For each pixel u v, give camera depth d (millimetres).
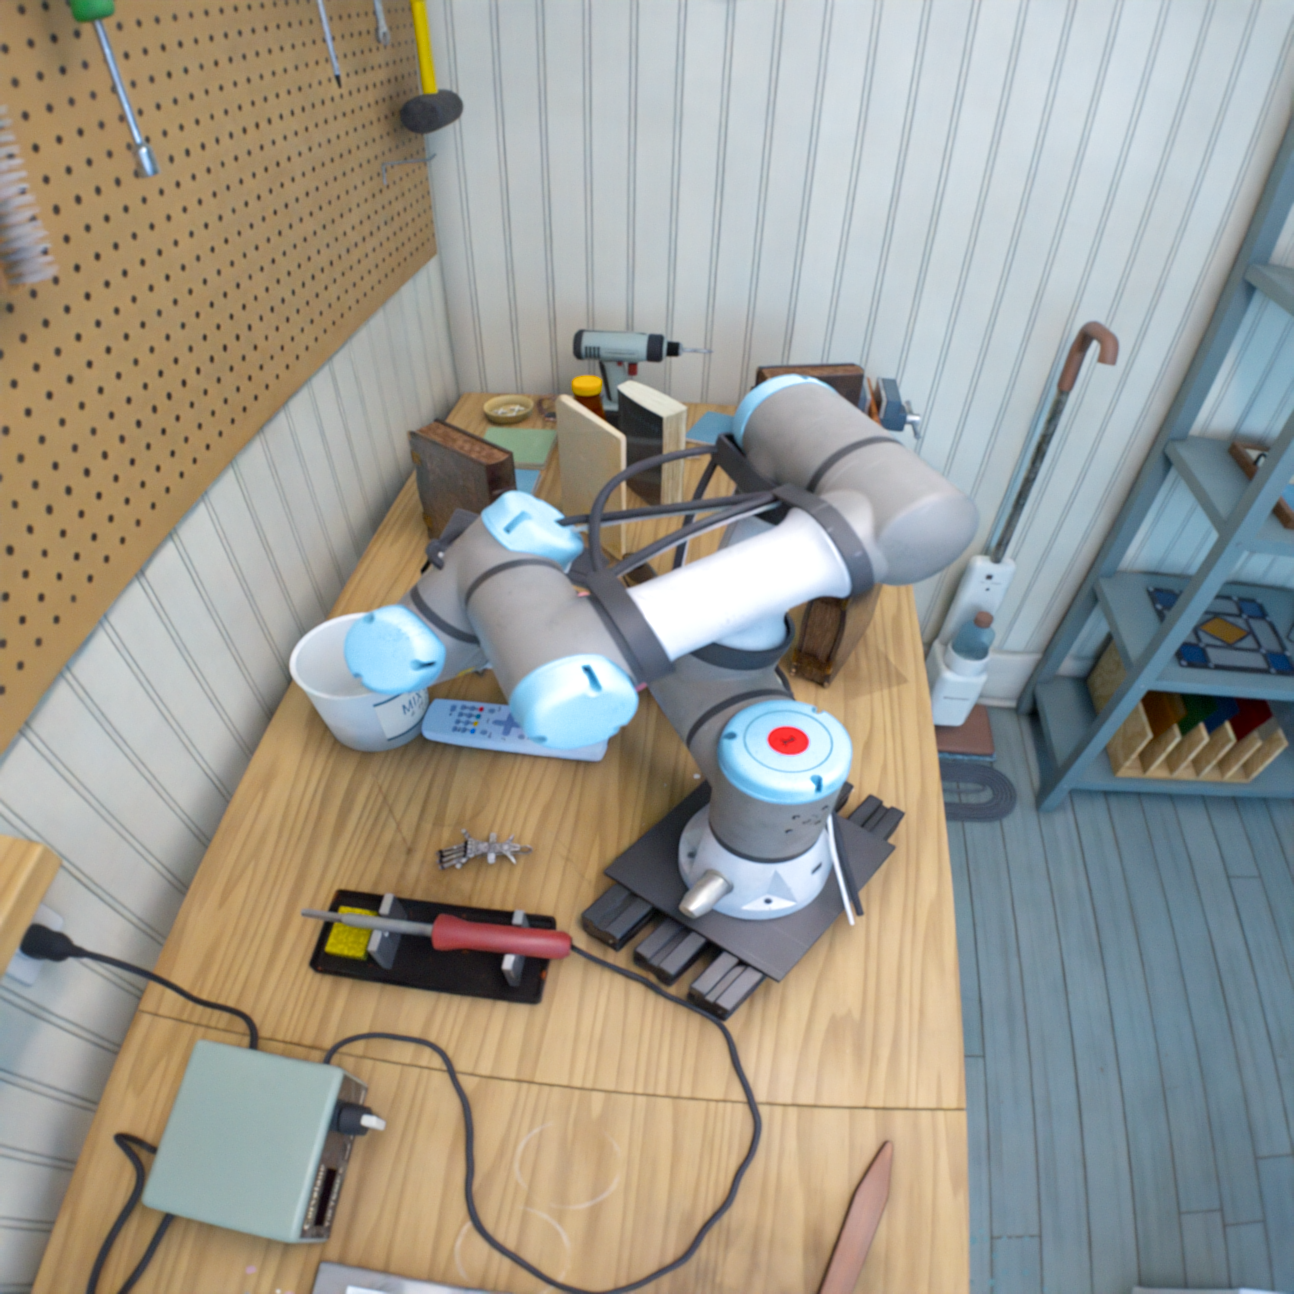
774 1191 570
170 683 744
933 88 998
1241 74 891
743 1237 543
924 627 1893
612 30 976
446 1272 515
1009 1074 1380
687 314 1347
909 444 1510
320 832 803
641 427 1113
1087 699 1882
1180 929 1586
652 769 872
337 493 1068
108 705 652
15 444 483
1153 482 1434
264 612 916
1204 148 992
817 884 694
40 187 442
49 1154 544
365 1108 559
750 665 636
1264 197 1005
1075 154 1042
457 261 1296
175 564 732
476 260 1293
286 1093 541
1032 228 1149
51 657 550
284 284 795
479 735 870
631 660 451
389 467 1233
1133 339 1272
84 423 549
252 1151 506
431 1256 524
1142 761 1722
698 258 1263
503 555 498
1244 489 1247
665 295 1322
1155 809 1814
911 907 759
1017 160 1065
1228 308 1140
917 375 1392
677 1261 525
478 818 823
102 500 586
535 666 439
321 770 858
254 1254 511
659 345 1227
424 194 1109
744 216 1197
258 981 684
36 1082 543
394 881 768
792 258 1247
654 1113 618
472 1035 662
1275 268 1069
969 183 1107
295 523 964
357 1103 587
